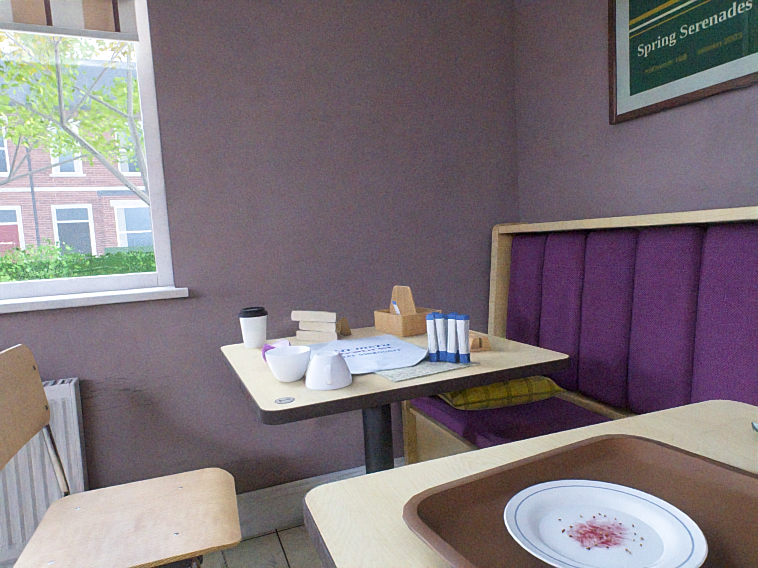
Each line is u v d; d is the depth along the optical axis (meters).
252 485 1.900
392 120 2.026
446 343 1.165
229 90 1.802
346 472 2.019
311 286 1.942
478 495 0.561
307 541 1.829
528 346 1.306
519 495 0.536
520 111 2.200
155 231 1.868
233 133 1.814
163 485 1.316
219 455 1.852
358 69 1.966
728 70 1.386
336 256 1.971
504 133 2.213
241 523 1.873
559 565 0.423
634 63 1.648
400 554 0.483
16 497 1.559
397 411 2.097
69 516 1.196
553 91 2.009
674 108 1.550
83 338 1.680
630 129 1.697
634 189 1.700
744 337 1.263
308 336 1.550
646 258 1.512
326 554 0.494
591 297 1.709
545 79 2.045
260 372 1.200
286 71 1.869
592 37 1.814
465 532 0.505
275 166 1.872
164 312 1.762
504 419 1.624
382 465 1.351
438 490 0.553
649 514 0.500
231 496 1.265
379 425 1.342
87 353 1.686
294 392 1.023
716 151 1.445
